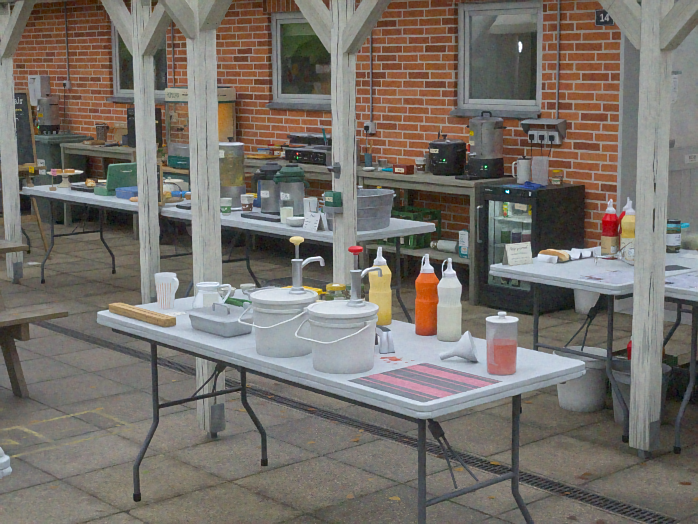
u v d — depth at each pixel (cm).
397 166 920.1
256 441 567.2
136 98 804.0
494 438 568.5
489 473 521.1
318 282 821.8
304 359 409.7
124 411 617.2
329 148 1019.0
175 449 556.5
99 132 1293.9
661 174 517.0
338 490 502.2
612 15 521.3
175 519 472.2
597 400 609.2
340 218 666.4
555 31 857.0
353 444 561.5
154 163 810.9
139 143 807.5
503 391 376.3
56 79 1384.6
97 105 1324.4
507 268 581.0
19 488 507.7
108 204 872.0
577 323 809.8
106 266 1047.6
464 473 521.2
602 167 840.1
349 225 667.6
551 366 397.7
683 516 470.8
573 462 534.0
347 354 388.9
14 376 647.1
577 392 607.1
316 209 736.7
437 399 360.7
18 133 1069.1
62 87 1376.6
